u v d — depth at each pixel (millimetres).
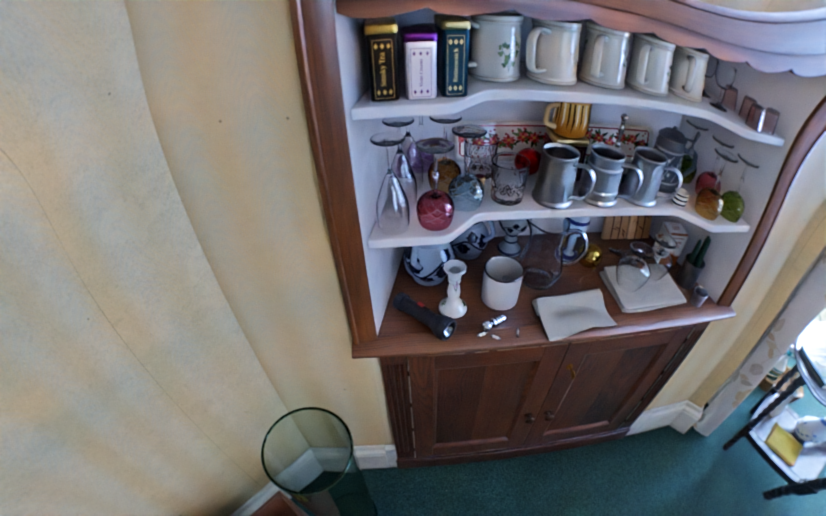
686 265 963
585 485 1367
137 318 641
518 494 1368
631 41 773
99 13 359
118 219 541
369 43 517
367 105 573
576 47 611
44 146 381
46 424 517
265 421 1084
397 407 1117
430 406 1125
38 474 532
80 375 563
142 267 614
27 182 380
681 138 779
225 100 517
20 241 399
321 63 485
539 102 892
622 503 1287
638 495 1299
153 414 747
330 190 622
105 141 465
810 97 531
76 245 489
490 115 912
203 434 900
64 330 511
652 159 805
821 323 1059
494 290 919
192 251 687
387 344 896
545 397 1156
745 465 1276
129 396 679
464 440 1354
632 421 1395
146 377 702
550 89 633
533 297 991
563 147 789
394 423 1189
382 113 574
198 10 414
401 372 995
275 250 720
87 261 517
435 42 526
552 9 459
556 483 1387
